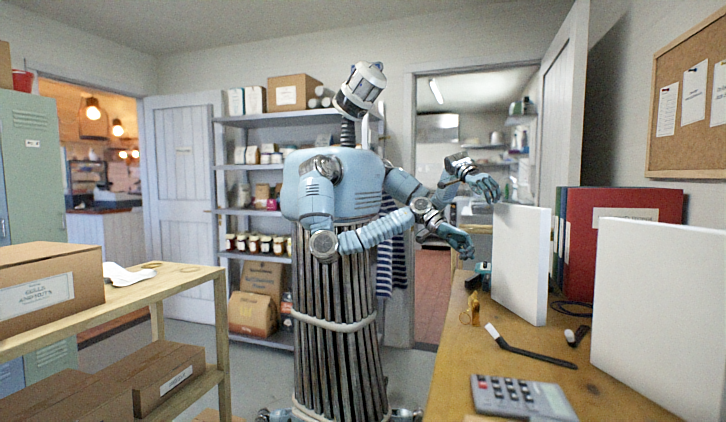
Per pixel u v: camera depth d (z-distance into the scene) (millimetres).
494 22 2206
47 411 952
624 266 634
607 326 671
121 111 5156
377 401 1399
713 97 842
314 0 2139
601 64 1669
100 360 2459
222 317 1390
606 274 670
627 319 631
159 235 3115
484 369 691
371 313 1437
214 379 1359
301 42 2657
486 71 2348
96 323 926
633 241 617
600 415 557
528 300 909
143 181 3185
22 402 991
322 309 1406
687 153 942
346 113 1311
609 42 1574
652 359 590
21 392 1037
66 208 3935
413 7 2237
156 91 3162
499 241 1038
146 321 3116
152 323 1518
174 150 2986
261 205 2589
